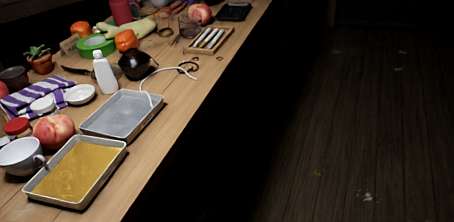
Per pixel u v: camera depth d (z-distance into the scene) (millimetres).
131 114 954
